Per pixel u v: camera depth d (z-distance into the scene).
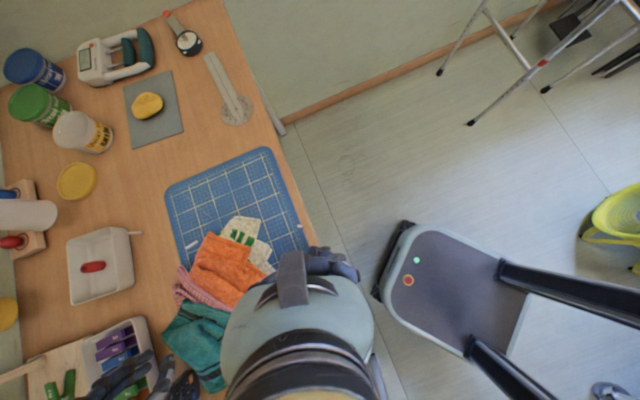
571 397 0.924
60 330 0.448
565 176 1.070
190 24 0.545
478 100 1.182
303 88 1.046
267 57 0.807
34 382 0.415
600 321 0.957
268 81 0.919
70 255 0.435
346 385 0.057
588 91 1.126
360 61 1.024
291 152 1.252
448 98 1.203
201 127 0.492
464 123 1.170
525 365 0.960
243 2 0.611
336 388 0.055
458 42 1.011
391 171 1.170
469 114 1.175
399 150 1.184
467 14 1.010
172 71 0.527
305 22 0.737
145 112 0.487
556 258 1.015
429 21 0.957
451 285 0.810
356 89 1.214
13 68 0.508
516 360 0.967
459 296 0.801
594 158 1.069
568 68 1.157
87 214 0.487
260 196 0.446
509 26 1.224
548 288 0.603
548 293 0.598
